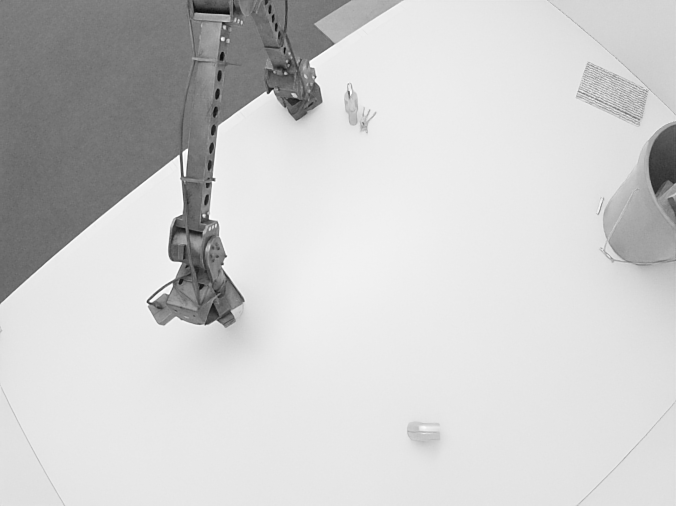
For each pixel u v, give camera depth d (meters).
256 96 2.217
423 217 1.076
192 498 0.936
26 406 1.012
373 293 1.036
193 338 1.035
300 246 1.077
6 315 1.081
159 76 2.300
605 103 1.123
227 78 2.260
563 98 1.140
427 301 1.023
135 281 1.082
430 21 1.232
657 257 0.902
